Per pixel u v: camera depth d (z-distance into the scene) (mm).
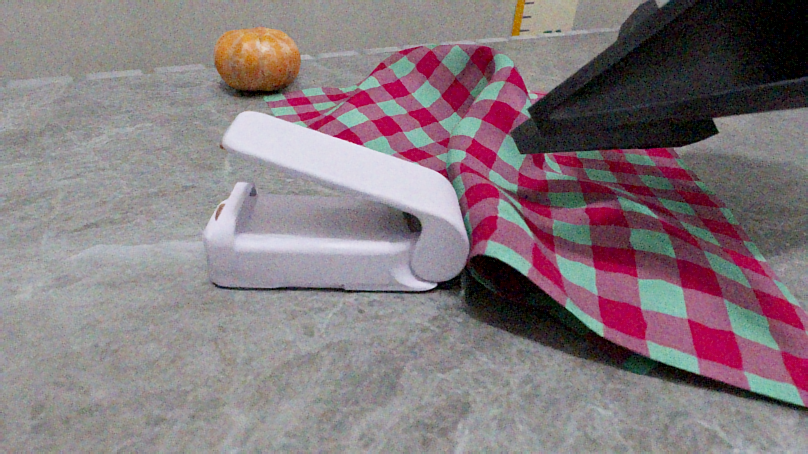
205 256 189
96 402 133
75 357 145
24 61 455
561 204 215
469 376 147
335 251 166
